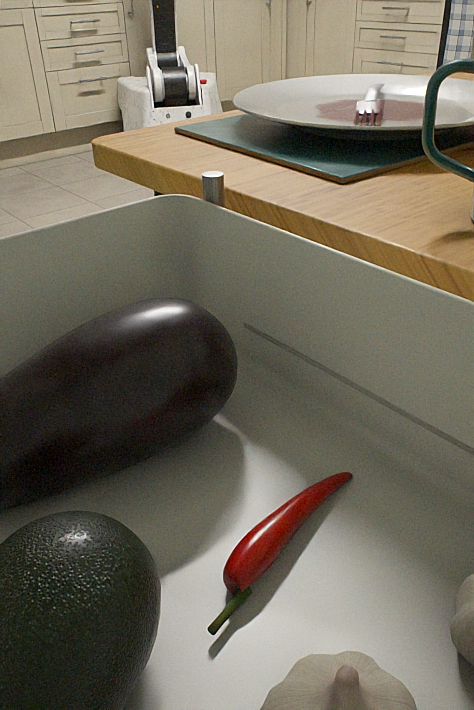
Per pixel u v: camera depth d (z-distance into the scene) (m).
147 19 3.356
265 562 0.260
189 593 0.261
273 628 0.246
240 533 0.287
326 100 0.616
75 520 0.216
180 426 0.308
